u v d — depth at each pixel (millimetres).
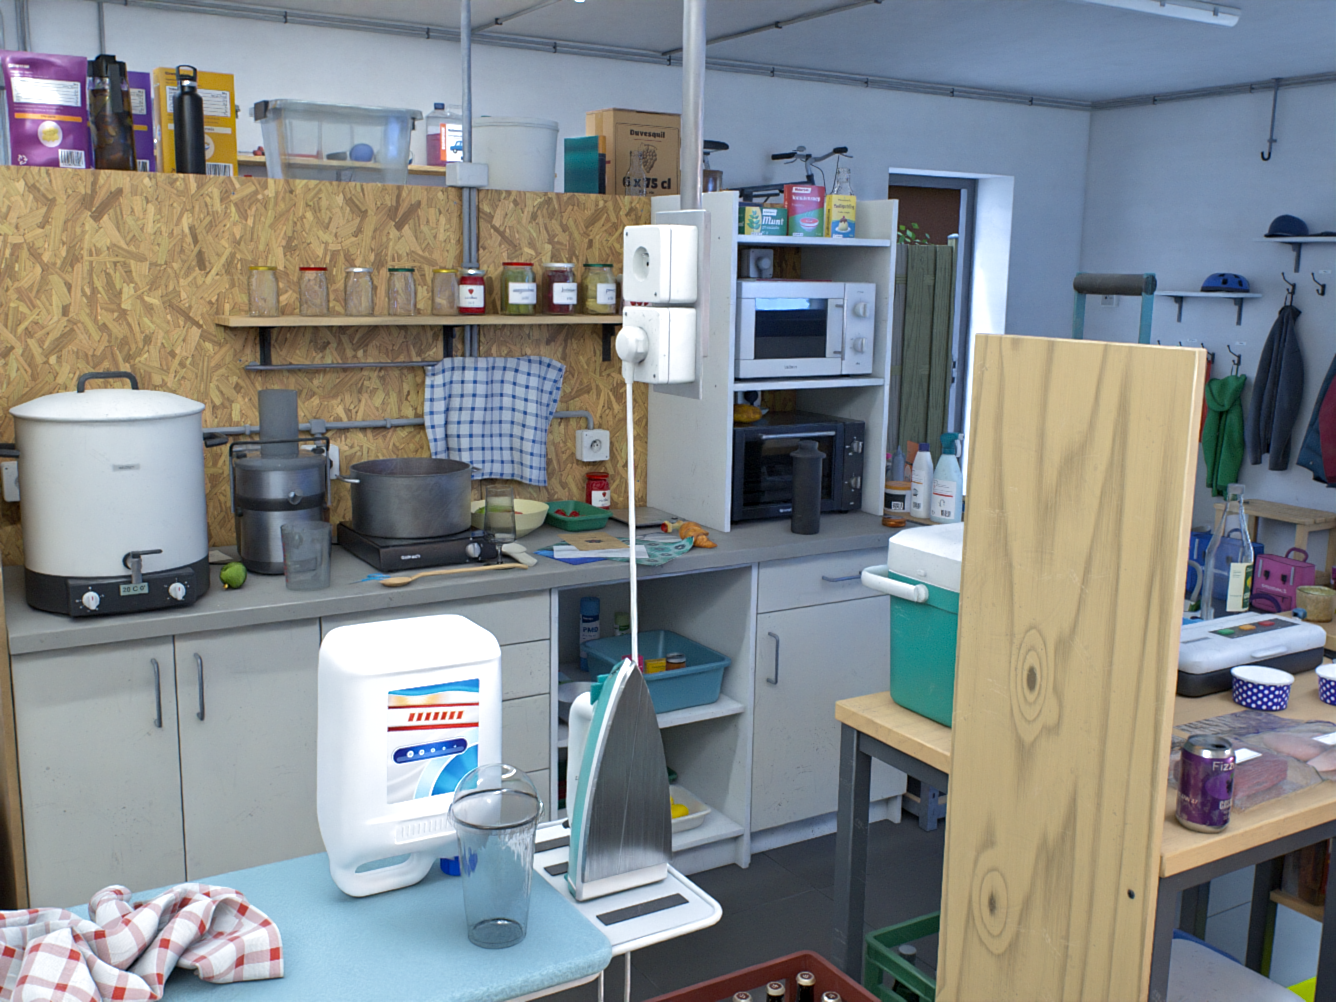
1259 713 2100
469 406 3403
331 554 3132
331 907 1419
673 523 3544
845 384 3608
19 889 2517
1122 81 6712
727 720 3496
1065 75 6542
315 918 1395
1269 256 6656
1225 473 6860
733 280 3356
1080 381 1612
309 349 3236
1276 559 6328
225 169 3405
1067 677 1668
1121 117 7375
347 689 1350
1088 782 1651
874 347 3703
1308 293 6489
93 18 4814
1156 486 1527
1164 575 1527
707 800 3618
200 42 5017
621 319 3485
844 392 3836
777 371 3499
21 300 2887
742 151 6370
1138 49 5756
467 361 3398
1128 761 1594
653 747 1468
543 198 3497
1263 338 6721
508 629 2999
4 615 2424
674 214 1461
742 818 3470
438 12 5179
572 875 1485
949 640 1971
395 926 1381
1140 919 1597
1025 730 1739
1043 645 1699
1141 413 1537
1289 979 2980
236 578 2762
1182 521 1501
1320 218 6405
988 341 1741
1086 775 1653
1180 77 6544
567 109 5854
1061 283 7663
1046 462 1670
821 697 3531
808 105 6527
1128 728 1590
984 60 6123
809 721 3522
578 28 5476
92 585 2504
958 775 1858
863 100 6699
